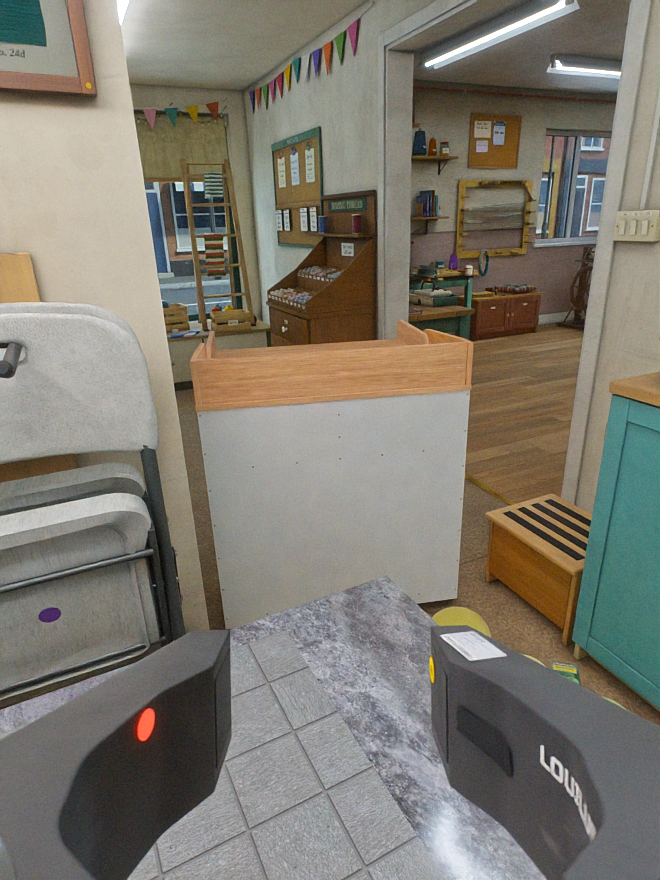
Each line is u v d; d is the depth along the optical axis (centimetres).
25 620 93.6
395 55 279.8
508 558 197.5
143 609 103.3
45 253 100.8
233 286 509.5
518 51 449.3
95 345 85.2
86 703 9.5
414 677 76.1
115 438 91.3
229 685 12.6
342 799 60.2
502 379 471.8
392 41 270.6
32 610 93.2
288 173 414.7
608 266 186.5
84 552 92.4
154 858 55.3
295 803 60.0
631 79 167.8
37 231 99.2
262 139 452.5
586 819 7.6
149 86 441.0
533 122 599.2
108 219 103.3
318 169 368.5
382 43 277.8
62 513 87.2
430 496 177.4
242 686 75.3
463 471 176.0
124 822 8.8
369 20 286.6
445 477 175.7
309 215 395.0
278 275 478.4
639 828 6.4
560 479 292.0
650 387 134.4
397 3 263.5
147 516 94.1
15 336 81.8
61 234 100.9
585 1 347.7
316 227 382.1
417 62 471.1
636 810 6.7
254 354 211.5
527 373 487.0
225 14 296.8
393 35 268.6
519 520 195.1
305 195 394.7
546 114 602.8
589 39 424.7
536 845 9.0
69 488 98.8
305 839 56.5
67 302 104.9
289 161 408.9
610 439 144.4
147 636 106.5
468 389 165.3
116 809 8.6
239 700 73.1
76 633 99.5
